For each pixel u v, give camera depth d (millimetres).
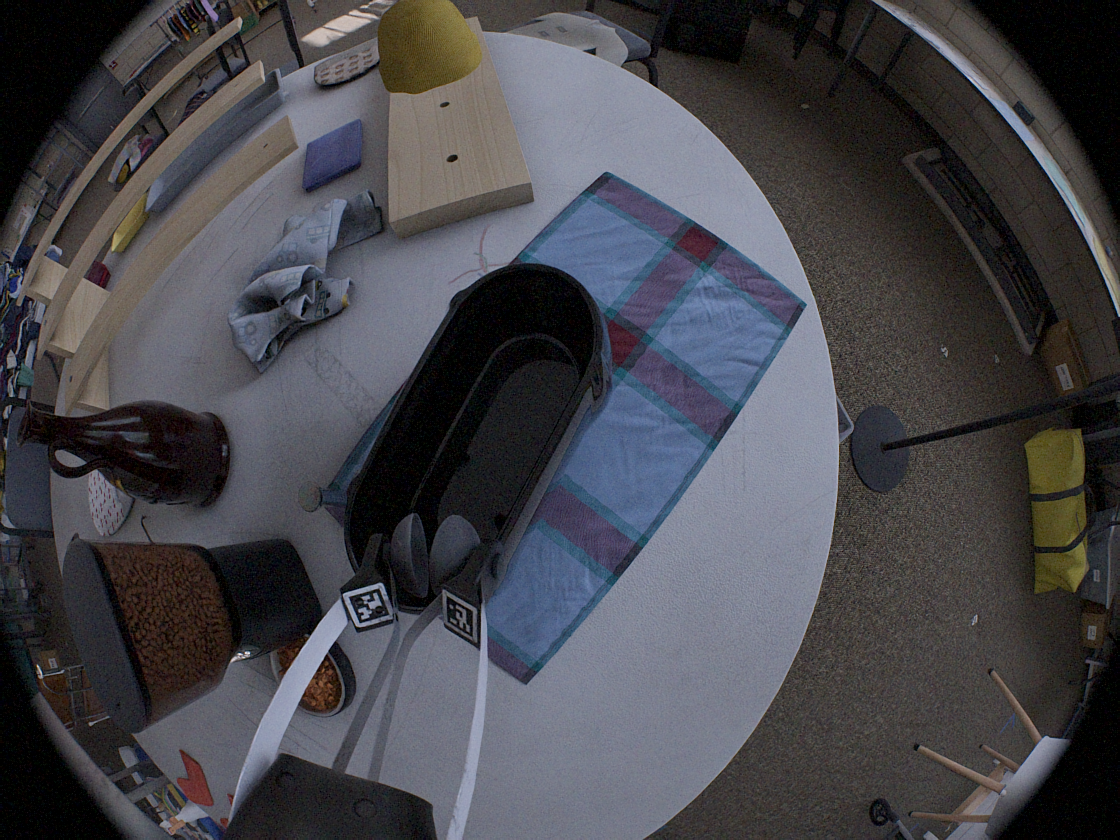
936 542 990
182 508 357
